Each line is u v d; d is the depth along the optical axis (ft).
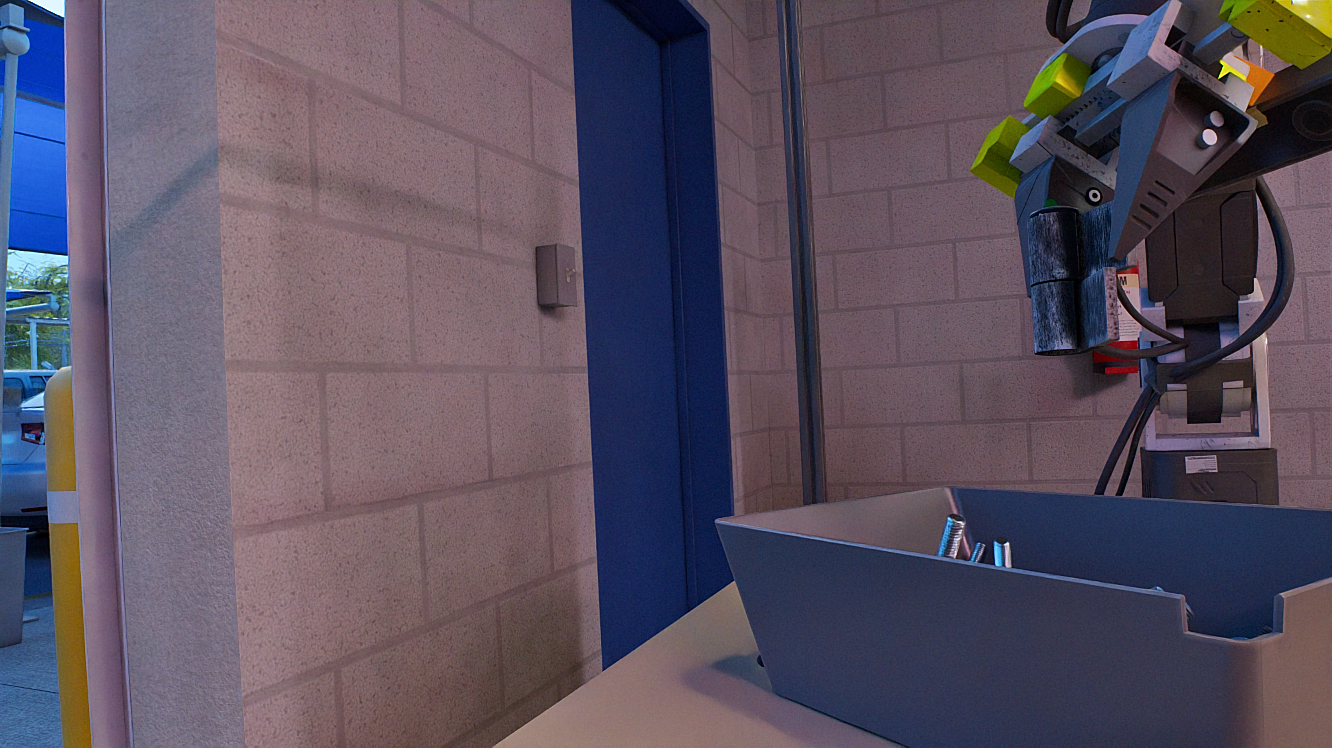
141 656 3.770
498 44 5.601
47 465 4.614
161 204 3.705
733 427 9.575
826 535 1.515
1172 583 1.344
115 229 3.813
